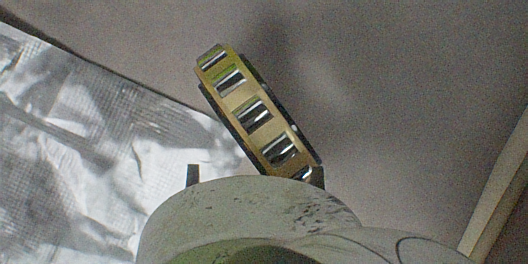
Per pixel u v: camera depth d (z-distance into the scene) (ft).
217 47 1.537
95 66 1.671
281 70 1.687
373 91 1.695
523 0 1.686
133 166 1.689
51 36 1.678
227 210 1.288
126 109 1.679
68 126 1.679
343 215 1.331
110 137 1.683
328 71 1.689
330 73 1.690
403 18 1.684
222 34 1.678
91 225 1.697
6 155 1.681
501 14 1.688
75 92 1.673
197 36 1.677
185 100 1.687
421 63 1.692
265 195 1.309
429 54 1.691
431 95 1.699
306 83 1.690
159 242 1.288
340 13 1.680
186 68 1.682
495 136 1.709
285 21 1.679
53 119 1.677
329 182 1.709
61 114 1.677
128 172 1.690
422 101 1.699
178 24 1.674
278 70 1.687
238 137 1.498
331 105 1.695
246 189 1.318
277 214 1.283
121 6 1.668
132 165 1.689
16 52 1.664
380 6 1.680
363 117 1.699
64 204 1.692
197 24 1.675
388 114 1.700
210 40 1.678
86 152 1.684
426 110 1.701
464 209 1.721
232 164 1.694
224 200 1.304
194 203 1.313
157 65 1.680
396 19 1.683
